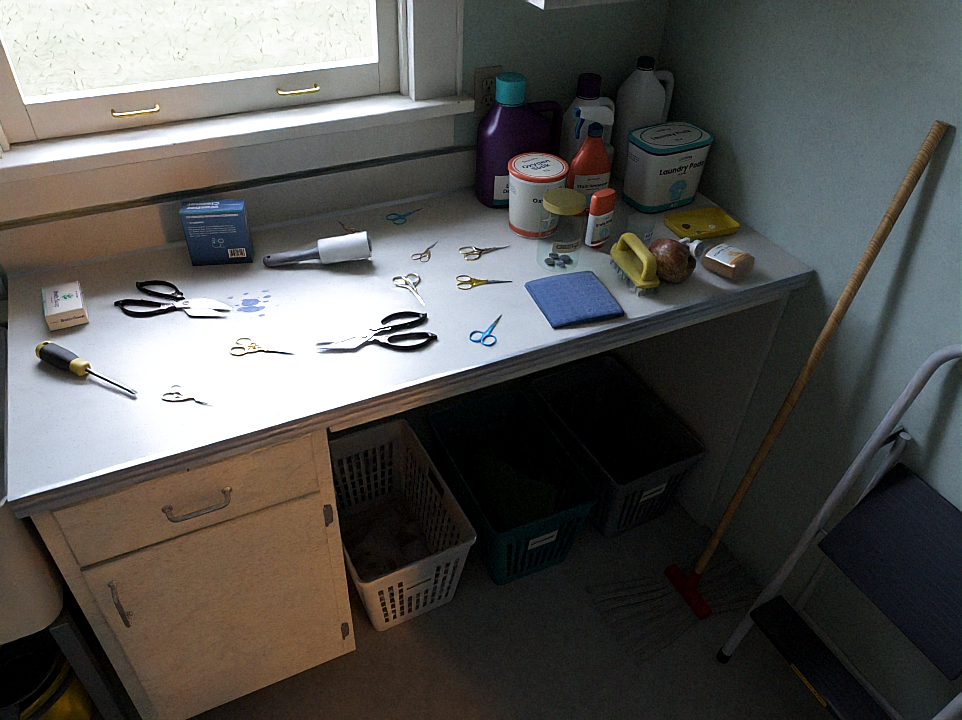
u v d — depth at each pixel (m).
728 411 1.929
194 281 1.473
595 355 2.464
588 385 2.545
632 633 1.901
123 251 1.534
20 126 1.372
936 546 1.409
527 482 2.005
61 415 1.174
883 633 1.671
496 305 1.445
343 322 1.386
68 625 1.313
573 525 1.931
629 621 1.926
